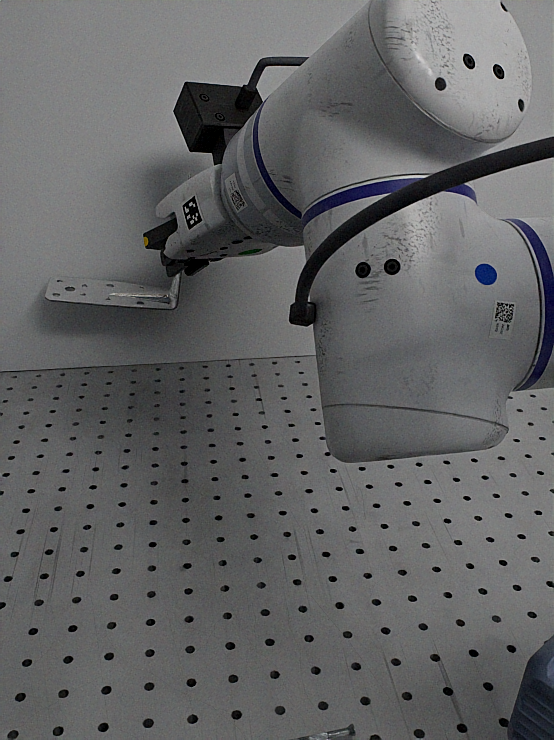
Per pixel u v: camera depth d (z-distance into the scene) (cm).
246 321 77.2
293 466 62.0
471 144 35.4
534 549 52.9
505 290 36.2
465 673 43.3
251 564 51.5
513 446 64.8
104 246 71.3
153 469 61.5
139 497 58.1
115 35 62.3
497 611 47.6
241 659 44.2
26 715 40.5
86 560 51.7
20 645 44.9
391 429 35.2
